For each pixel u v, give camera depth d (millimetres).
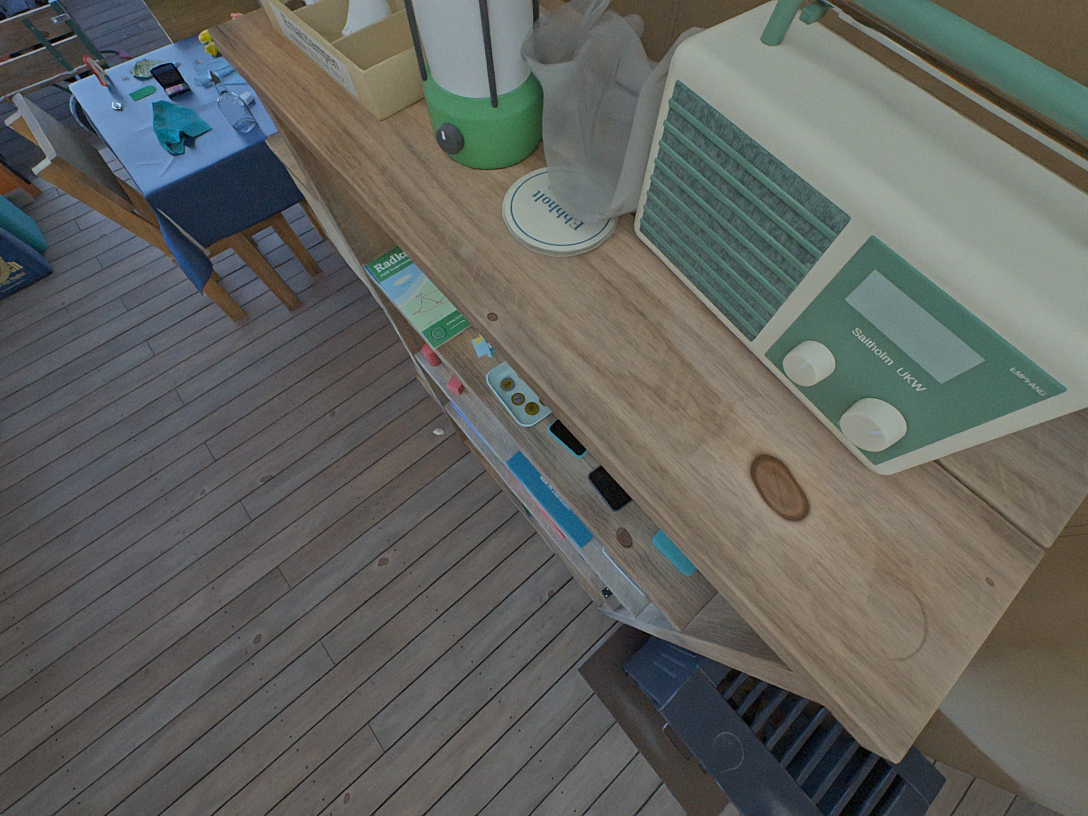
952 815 1413
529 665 1568
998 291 183
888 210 201
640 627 897
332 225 789
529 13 331
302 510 1774
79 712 1508
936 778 884
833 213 219
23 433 1895
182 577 1675
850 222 216
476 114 364
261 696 1528
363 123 439
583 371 333
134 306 2149
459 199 400
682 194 297
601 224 375
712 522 290
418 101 452
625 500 646
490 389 724
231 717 1505
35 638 1595
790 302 272
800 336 278
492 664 1568
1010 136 350
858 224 213
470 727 1496
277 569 1688
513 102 365
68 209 2388
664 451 309
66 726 1493
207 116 1531
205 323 2113
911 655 261
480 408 1080
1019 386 192
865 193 206
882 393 250
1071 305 176
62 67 2289
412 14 331
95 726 1494
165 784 1434
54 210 2385
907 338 220
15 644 1587
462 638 1601
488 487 1813
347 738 1483
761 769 888
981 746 920
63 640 1592
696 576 615
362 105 446
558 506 965
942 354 210
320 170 654
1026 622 652
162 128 1474
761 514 292
